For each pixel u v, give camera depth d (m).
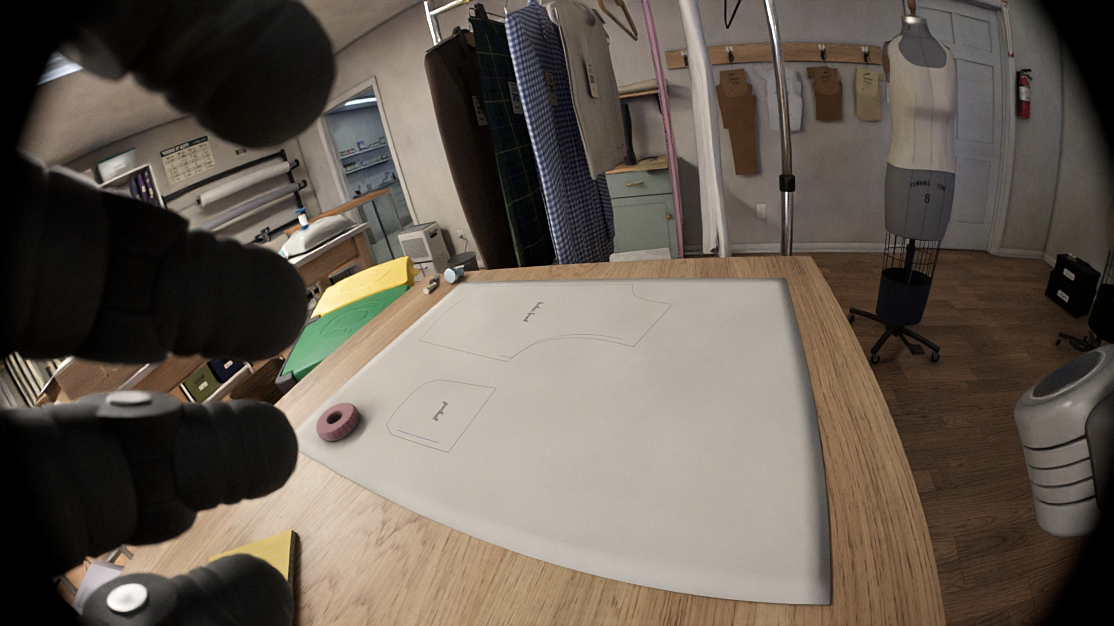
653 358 0.422
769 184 2.395
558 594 0.215
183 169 2.288
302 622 0.196
